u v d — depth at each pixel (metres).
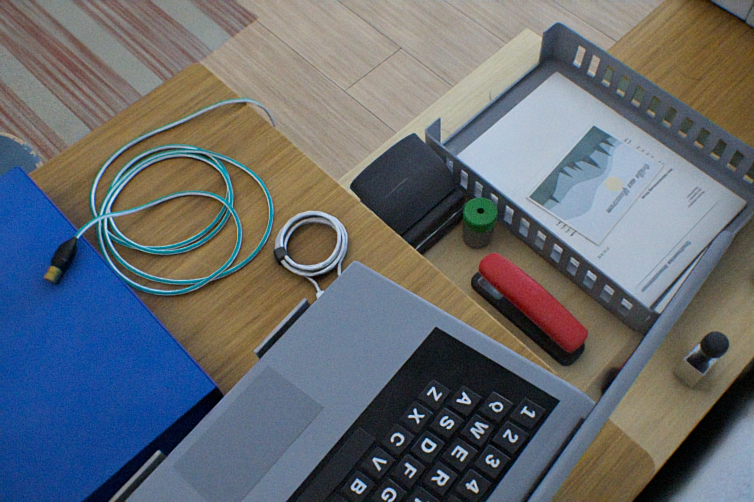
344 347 0.569
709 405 0.794
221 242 0.743
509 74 1.020
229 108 0.824
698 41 1.091
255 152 0.795
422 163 0.873
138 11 1.933
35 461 0.594
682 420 0.788
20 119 1.774
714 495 0.583
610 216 0.898
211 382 0.625
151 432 0.602
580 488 0.621
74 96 1.802
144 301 0.715
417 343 0.556
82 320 0.651
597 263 0.870
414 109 1.762
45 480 0.586
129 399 0.616
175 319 0.705
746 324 0.837
